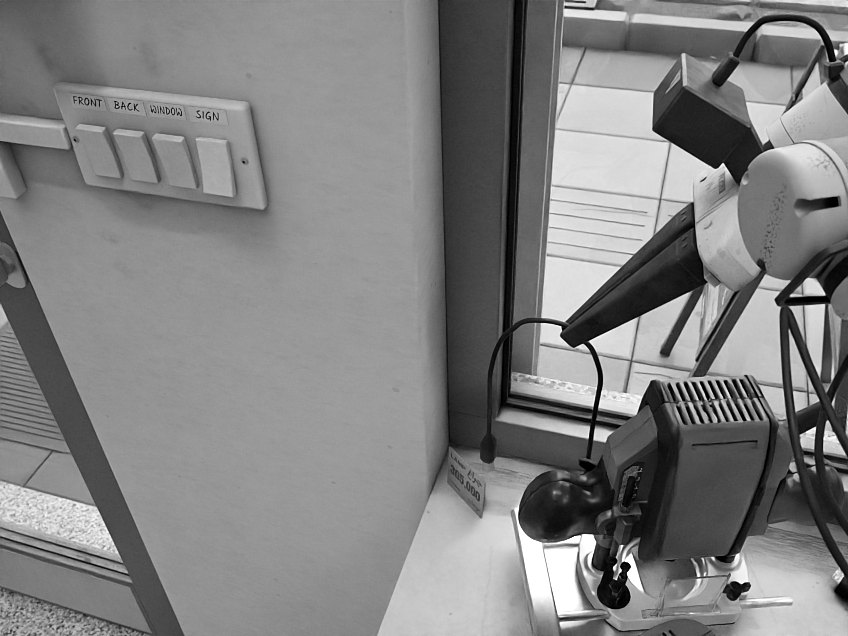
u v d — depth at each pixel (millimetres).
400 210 608
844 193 355
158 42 580
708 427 562
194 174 629
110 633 1497
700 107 465
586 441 803
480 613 722
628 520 611
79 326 822
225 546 1017
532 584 693
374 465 816
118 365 843
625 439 599
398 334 690
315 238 651
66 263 766
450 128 632
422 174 609
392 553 908
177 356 803
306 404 788
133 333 802
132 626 1478
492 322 744
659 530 607
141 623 1456
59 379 1039
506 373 808
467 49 587
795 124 476
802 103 481
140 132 616
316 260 666
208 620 1172
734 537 621
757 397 583
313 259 666
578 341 598
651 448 583
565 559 730
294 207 638
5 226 882
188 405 850
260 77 573
